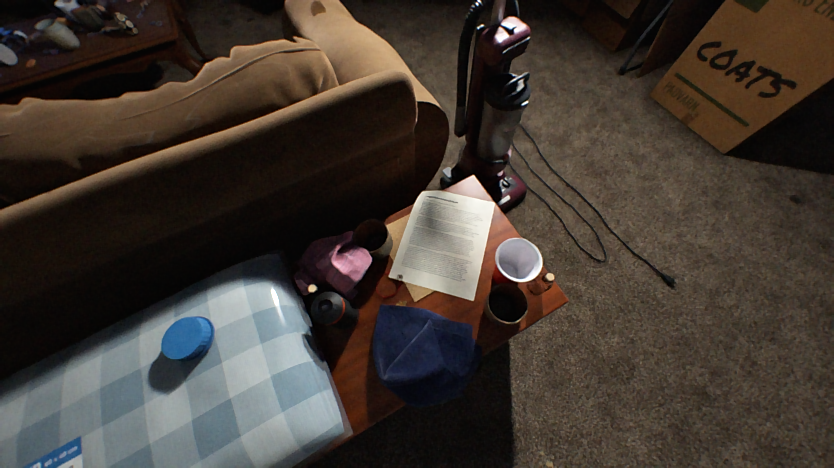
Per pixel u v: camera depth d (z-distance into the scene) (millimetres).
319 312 484
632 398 985
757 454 907
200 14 2024
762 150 1401
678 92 1433
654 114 1512
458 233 681
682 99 1431
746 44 1149
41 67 1207
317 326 602
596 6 1696
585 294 1132
